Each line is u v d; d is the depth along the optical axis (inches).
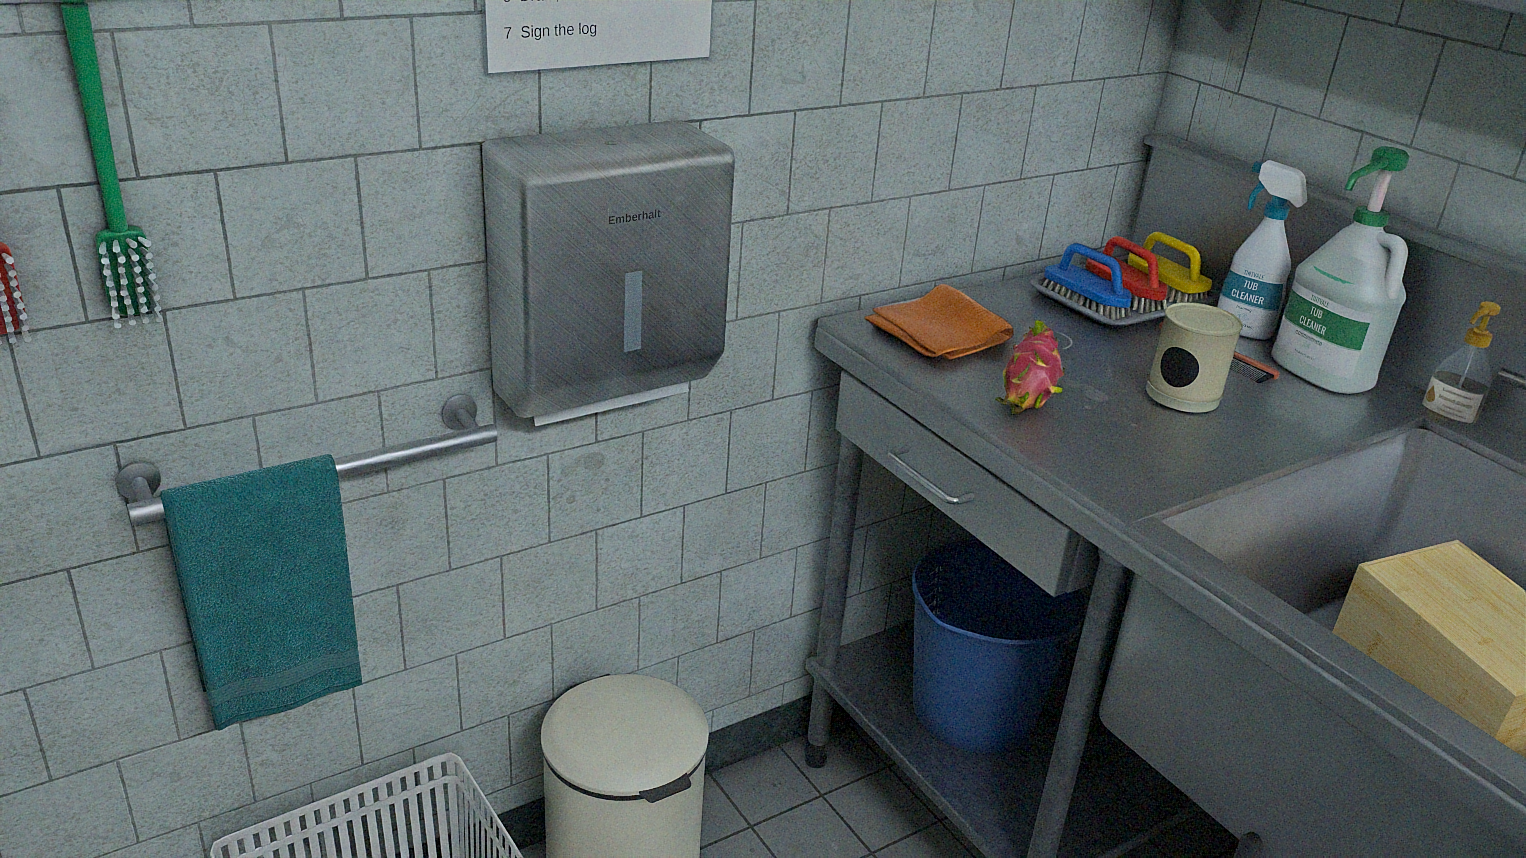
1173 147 80.83
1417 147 69.27
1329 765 51.36
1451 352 69.23
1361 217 67.21
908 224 76.02
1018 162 78.71
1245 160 78.79
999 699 76.88
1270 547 65.11
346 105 54.70
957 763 78.97
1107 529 57.28
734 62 64.29
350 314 59.20
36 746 60.53
